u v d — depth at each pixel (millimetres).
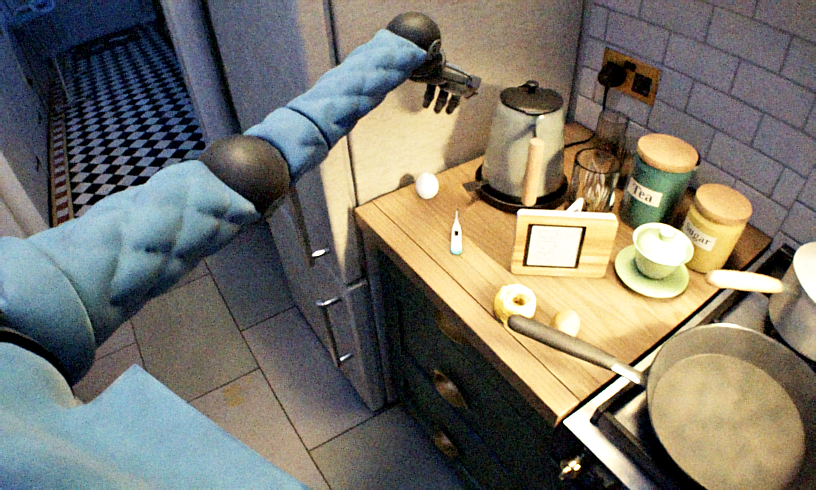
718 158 868
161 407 186
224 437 176
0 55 2589
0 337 189
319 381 1708
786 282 635
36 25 4658
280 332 1875
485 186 947
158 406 186
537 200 905
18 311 222
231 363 1777
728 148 839
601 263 771
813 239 751
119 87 3871
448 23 825
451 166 1059
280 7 705
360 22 738
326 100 512
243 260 2179
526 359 688
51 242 272
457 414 1114
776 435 530
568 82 1096
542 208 906
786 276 642
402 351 1253
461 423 1102
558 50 1013
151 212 330
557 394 643
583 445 615
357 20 733
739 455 519
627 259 802
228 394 1679
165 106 3459
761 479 492
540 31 951
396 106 882
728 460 517
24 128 2650
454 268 827
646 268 741
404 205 956
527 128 817
